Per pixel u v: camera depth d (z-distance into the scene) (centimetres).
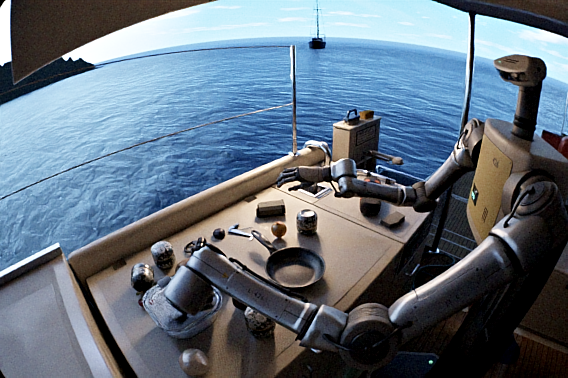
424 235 143.9
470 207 71.7
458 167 88.1
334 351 45.7
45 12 56.5
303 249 107.2
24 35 54.1
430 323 41.6
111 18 75.9
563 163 41.1
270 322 74.5
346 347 42.7
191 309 49.0
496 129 57.8
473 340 81.9
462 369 82.6
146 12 84.5
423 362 128.4
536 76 40.3
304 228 117.6
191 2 95.7
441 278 43.5
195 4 97.3
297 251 107.7
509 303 65.7
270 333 76.6
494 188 56.5
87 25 70.4
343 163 109.0
